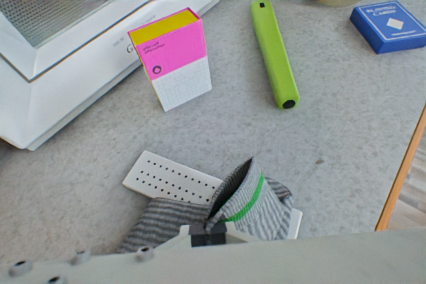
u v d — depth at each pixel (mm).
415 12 350
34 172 268
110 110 308
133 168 242
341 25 352
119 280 67
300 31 355
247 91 300
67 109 267
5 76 205
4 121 222
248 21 384
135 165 244
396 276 61
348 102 273
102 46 264
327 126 258
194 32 231
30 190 255
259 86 302
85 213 234
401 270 63
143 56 223
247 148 254
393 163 227
